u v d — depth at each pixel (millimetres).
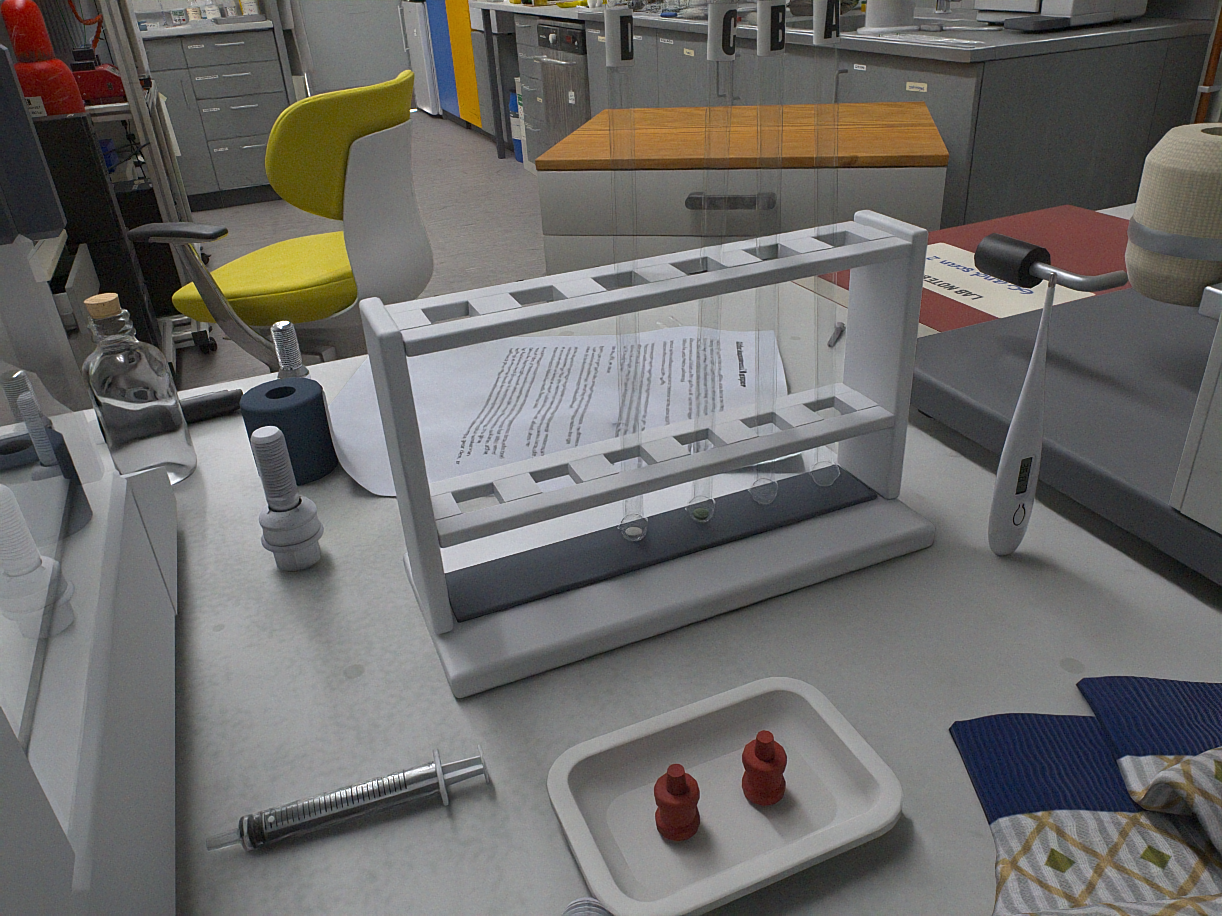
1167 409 434
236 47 4729
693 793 271
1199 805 253
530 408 546
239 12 5138
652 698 334
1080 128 2238
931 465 468
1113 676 323
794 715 314
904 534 396
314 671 357
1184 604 363
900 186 1673
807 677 339
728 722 310
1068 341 510
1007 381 470
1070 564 390
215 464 512
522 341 646
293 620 386
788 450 381
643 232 1815
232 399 564
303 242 2309
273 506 403
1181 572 381
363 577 410
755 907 260
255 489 485
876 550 392
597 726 324
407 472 318
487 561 390
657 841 278
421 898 268
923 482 454
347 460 493
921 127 1867
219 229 1794
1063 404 444
